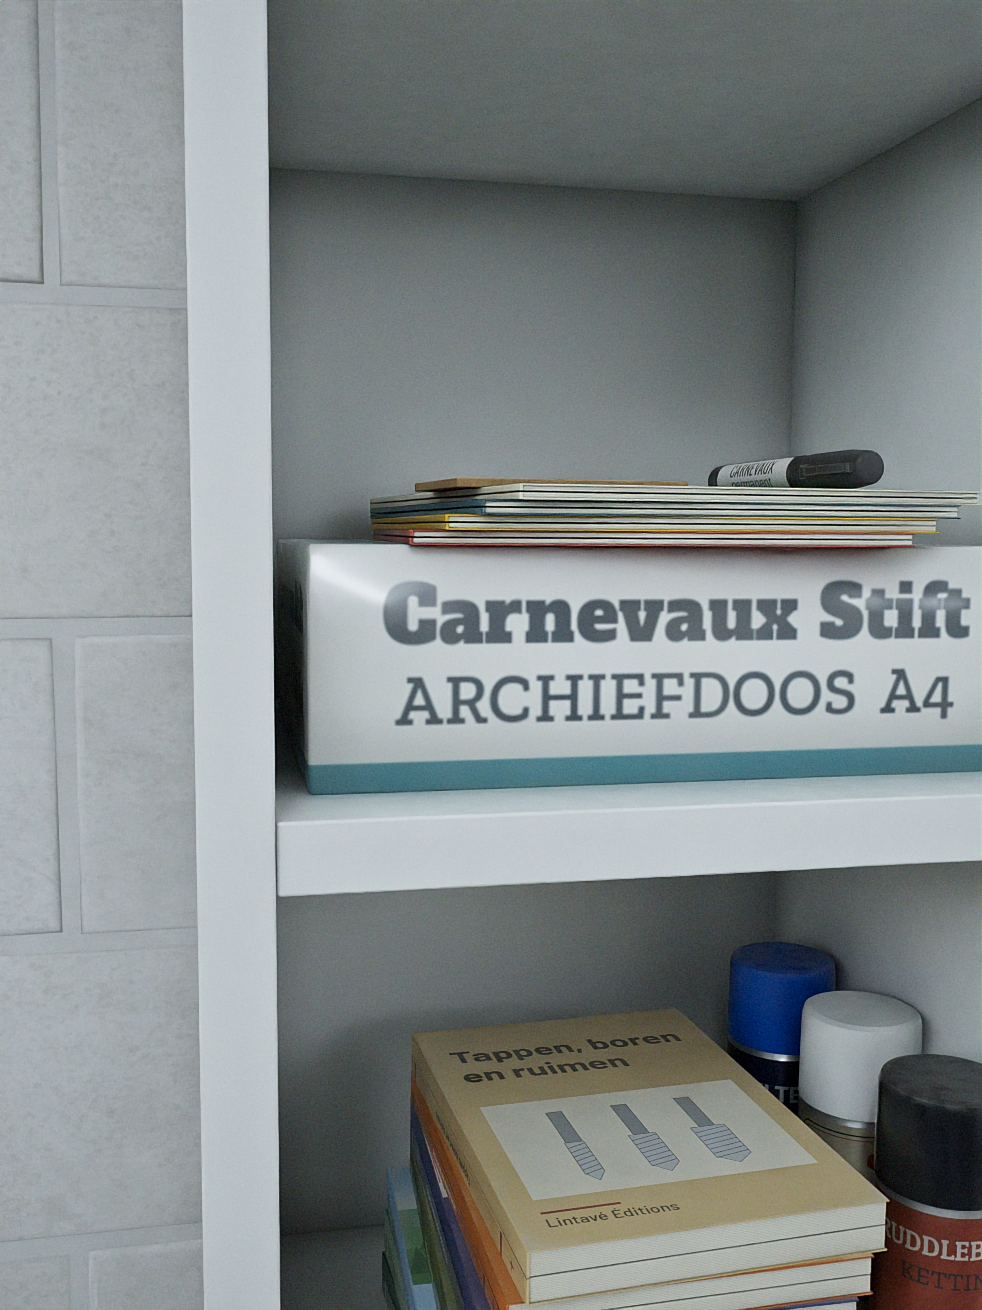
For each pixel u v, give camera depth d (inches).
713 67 23.60
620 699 20.98
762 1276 22.21
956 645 22.14
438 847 18.80
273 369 30.90
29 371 30.21
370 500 29.99
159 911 32.09
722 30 21.85
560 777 20.90
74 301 30.33
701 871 19.70
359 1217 33.49
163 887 32.05
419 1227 28.23
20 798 31.13
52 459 30.51
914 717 22.11
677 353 32.93
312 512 31.43
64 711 31.21
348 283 31.06
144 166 30.27
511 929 33.56
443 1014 33.41
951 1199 23.26
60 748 31.28
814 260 32.29
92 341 30.43
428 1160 27.55
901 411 28.31
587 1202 22.55
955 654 22.15
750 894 34.87
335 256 30.94
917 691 22.07
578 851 19.25
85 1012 31.98
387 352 31.42
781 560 21.31
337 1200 33.32
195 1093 32.75
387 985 33.02
